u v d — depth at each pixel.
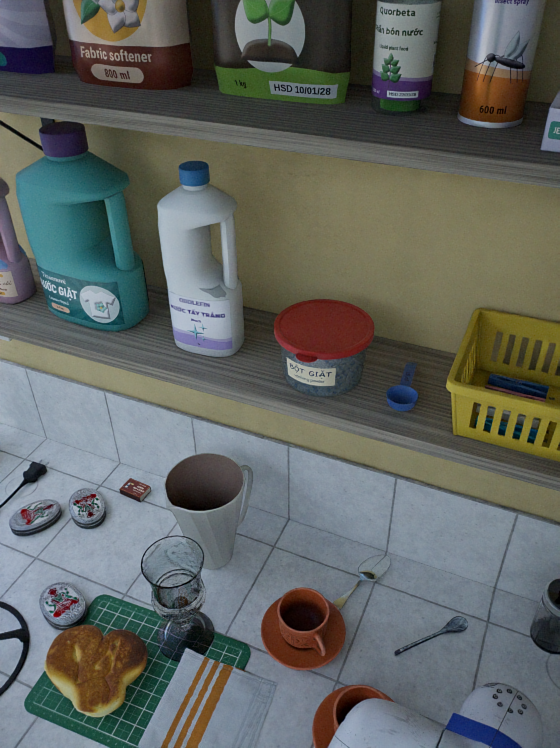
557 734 0.982
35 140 1.048
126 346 0.973
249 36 0.702
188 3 0.826
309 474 1.212
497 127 0.653
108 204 0.898
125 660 1.034
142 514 1.327
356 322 0.876
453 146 0.612
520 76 0.628
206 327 0.918
